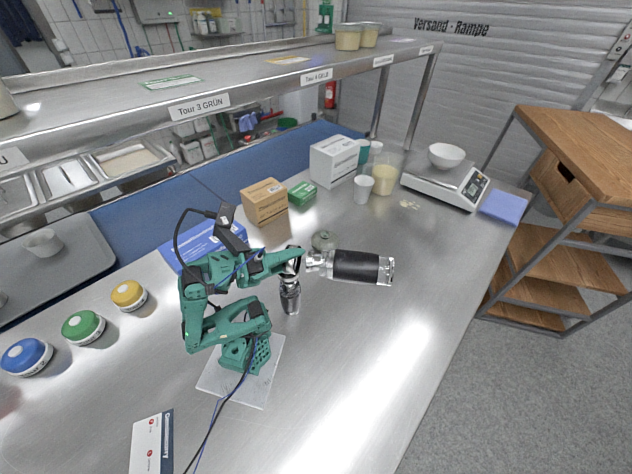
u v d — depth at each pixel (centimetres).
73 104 36.3
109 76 48.1
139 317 60.1
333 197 96.2
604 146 113.7
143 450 42.2
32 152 29.6
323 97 371.0
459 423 116.2
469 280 68.8
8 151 28.1
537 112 146.1
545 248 108.2
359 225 84.8
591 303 162.4
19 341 50.7
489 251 76.6
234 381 49.0
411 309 62.3
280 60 59.6
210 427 43.8
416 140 300.9
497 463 105.8
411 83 272.6
